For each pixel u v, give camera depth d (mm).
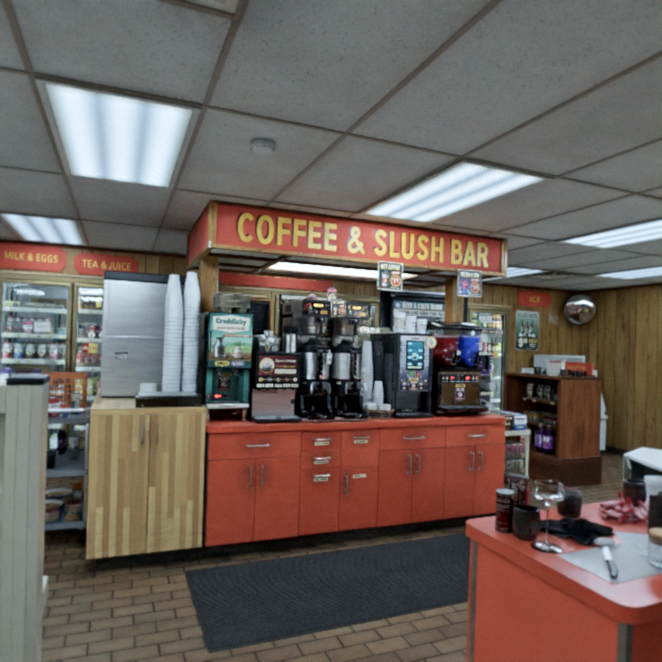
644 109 1919
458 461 4007
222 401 3602
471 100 1907
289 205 3476
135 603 2732
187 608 2703
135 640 2391
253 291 5913
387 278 3848
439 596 2915
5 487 502
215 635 2453
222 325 3440
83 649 2302
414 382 3988
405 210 3475
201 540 3266
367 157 2535
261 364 3528
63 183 3108
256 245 3511
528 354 7449
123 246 5215
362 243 3812
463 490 4024
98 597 2778
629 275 6020
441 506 3947
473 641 1591
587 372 5698
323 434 3584
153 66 1734
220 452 3315
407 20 1445
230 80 1816
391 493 3784
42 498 538
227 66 1722
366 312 3835
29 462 511
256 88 1869
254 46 1599
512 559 1424
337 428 3601
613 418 7190
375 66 1695
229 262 4177
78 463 3701
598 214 3426
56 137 2343
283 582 3032
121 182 3010
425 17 1429
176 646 2358
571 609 1256
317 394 3694
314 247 3670
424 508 3890
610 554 1389
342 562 3340
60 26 1514
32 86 1881
